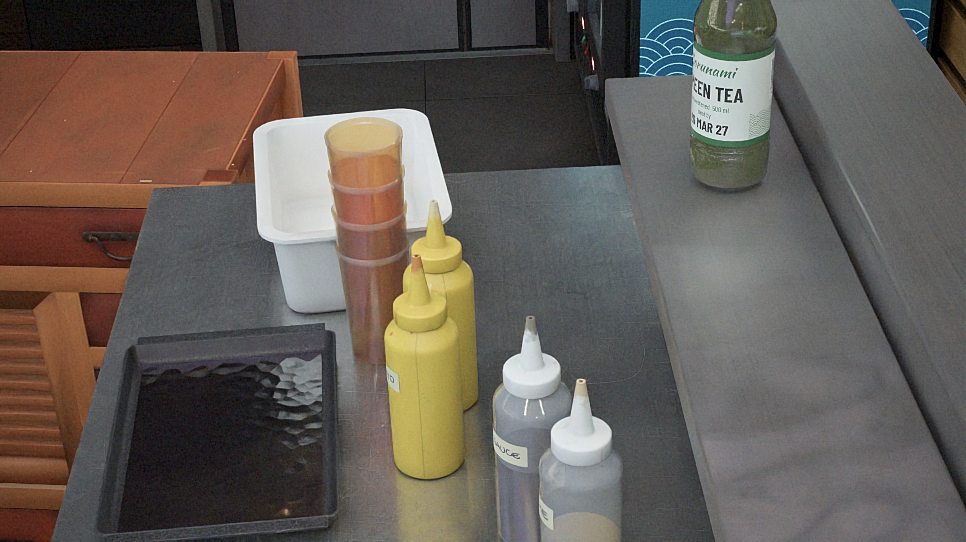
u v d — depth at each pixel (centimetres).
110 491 133.7
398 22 434.8
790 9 149.0
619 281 161.7
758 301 115.0
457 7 433.5
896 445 100.0
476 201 177.2
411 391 130.4
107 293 223.3
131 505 133.0
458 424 134.0
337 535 129.5
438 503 132.5
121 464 137.7
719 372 107.5
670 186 130.4
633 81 148.2
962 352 99.8
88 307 224.8
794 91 138.5
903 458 98.9
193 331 156.4
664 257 120.7
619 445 138.4
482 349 152.0
